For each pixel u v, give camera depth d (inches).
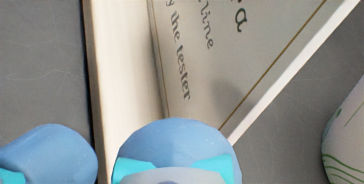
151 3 9.01
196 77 7.50
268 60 6.09
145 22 9.00
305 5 5.61
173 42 8.20
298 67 5.80
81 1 9.42
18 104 8.24
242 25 6.60
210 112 7.11
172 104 8.08
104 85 8.25
